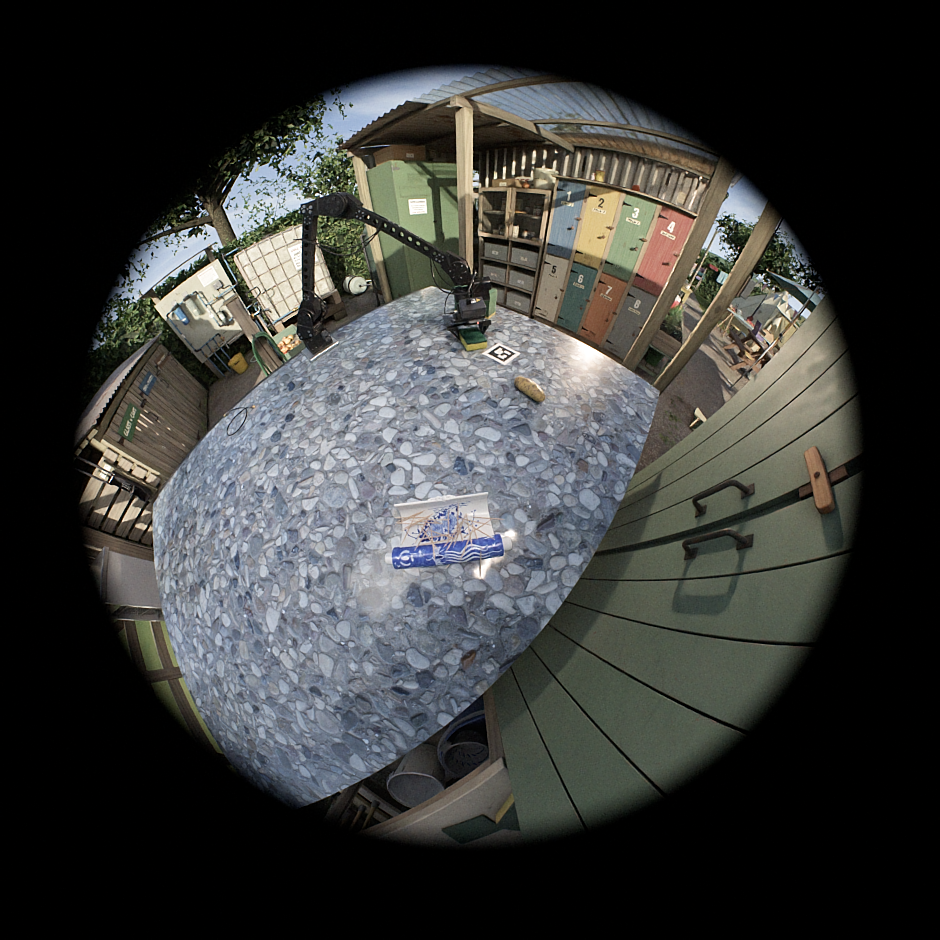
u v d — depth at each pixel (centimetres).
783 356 15.7
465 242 106.4
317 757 14.1
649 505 50.7
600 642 30.3
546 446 48.6
